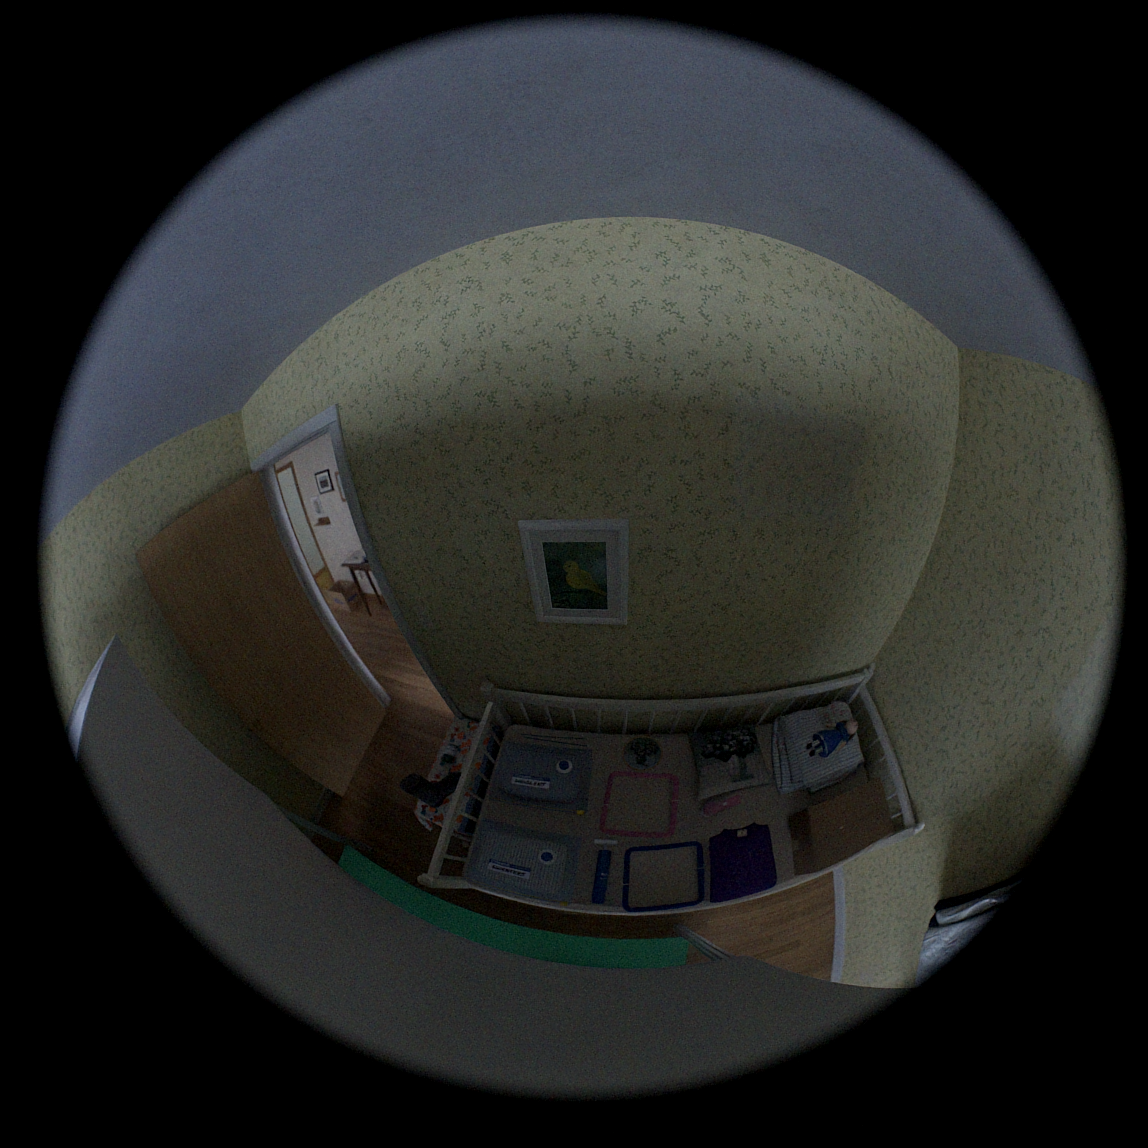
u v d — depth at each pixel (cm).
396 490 80.8
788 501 67.2
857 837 35.0
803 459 60.5
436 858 54.7
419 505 82.6
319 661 126.6
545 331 54.7
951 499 45.1
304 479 244.1
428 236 31.0
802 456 60.2
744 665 100.9
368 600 321.8
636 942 41.4
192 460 38.8
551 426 67.1
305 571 125.6
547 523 78.5
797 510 67.9
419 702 196.1
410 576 98.5
